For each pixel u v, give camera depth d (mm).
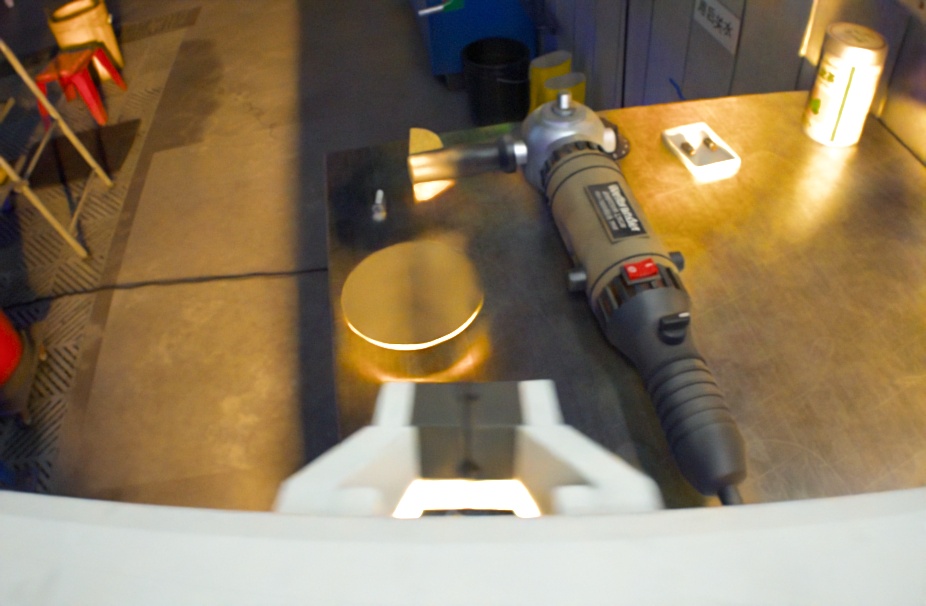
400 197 697
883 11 718
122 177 2384
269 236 2065
